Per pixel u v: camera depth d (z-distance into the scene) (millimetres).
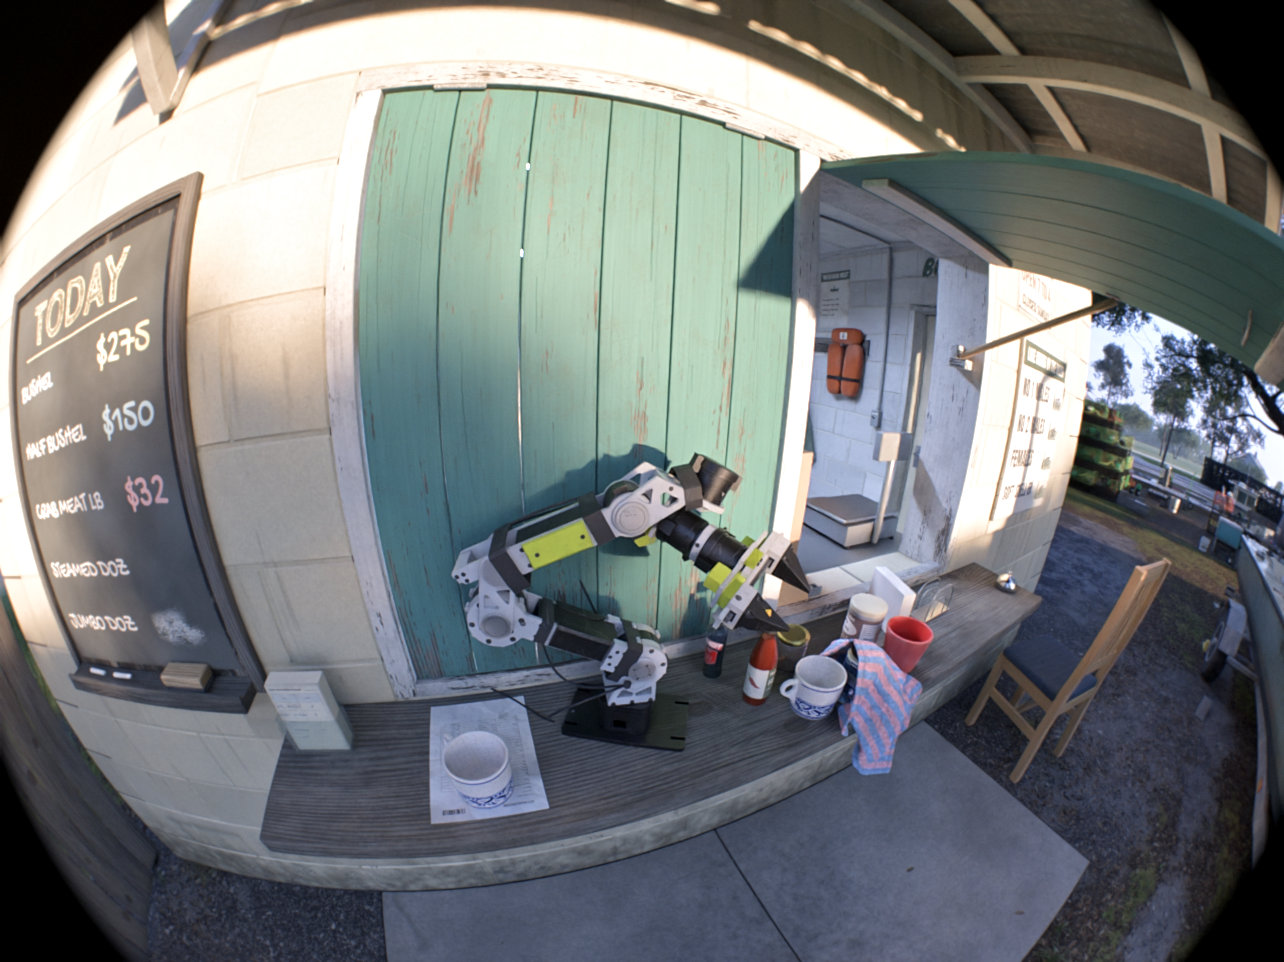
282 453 479
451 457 597
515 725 660
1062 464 1549
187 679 416
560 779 565
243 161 294
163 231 253
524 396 610
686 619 864
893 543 1470
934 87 644
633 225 581
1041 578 2979
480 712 677
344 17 240
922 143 692
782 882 1025
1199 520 5031
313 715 489
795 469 833
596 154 519
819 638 936
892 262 2429
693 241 622
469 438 599
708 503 556
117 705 361
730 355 712
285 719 469
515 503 658
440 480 600
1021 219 481
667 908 953
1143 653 1697
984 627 931
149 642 402
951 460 1167
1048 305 1109
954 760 1414
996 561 1436
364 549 574
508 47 386
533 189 509
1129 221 243
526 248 538
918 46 555
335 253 425
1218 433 10927
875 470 2886
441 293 516
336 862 729
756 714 715
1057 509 1692
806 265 697
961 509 1165
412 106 387
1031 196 375
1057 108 512
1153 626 1946
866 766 770
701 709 729
